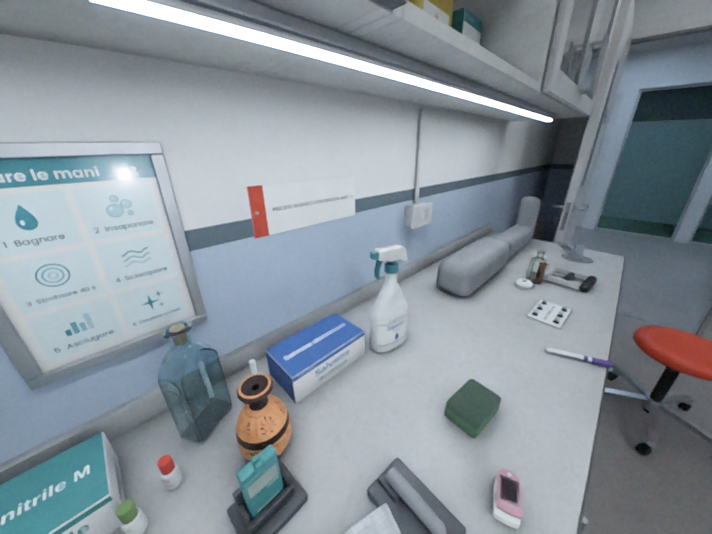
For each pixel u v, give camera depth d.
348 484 0.395
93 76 0.344
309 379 0.533
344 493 0.385
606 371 0.586
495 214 1.617
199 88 0.428
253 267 0.581
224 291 0.549
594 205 4.616
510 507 0.340
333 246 0.733
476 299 0.879
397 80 0.534
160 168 0.411
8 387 0.362
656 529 0.985
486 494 0.380
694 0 1.570
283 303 0.665
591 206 4.648
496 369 0.599
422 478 0.401
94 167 0.364
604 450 1.260
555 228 2.427
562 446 0.439
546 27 0.599
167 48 0.346
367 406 0.518
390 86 0.584
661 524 0.998
